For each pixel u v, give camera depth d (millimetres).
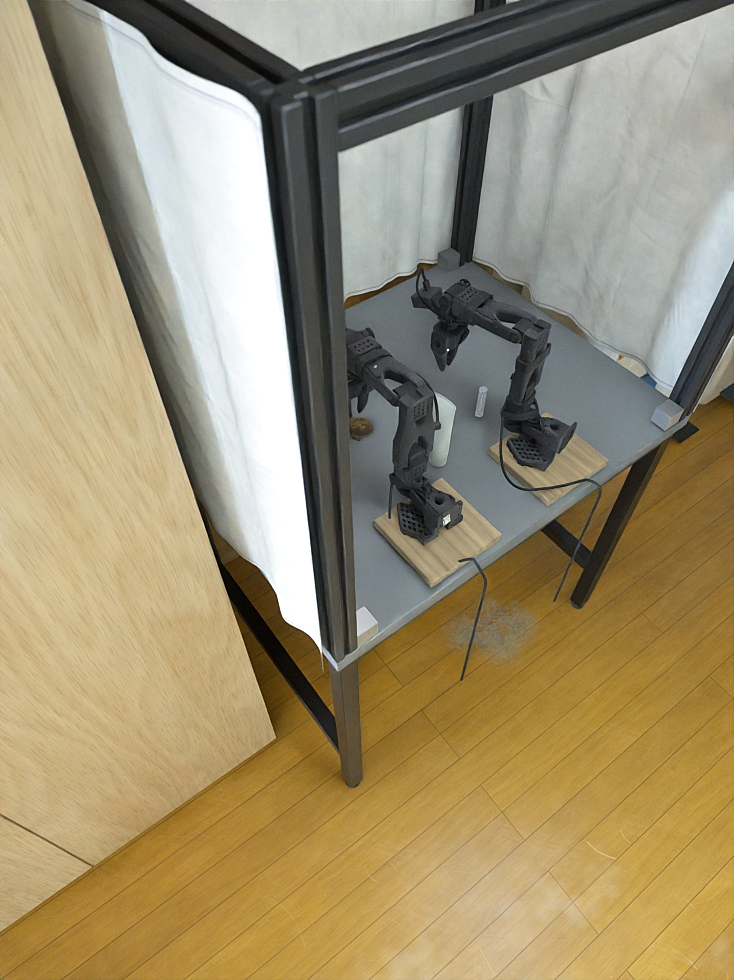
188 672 1229
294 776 1699
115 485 825
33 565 829
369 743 1745
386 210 1465
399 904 1531
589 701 1804
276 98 418
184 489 904
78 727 1128
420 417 1036
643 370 2003
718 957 1466
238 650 1289
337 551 833
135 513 877
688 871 1564
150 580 987
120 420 765
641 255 1289
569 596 1992
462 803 1657
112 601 966
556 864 1576
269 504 825
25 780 1136
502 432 1236
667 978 1445
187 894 1547
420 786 1681
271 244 481
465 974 1453
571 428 1195
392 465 1280
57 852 1386
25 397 675
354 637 1021
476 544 1151
